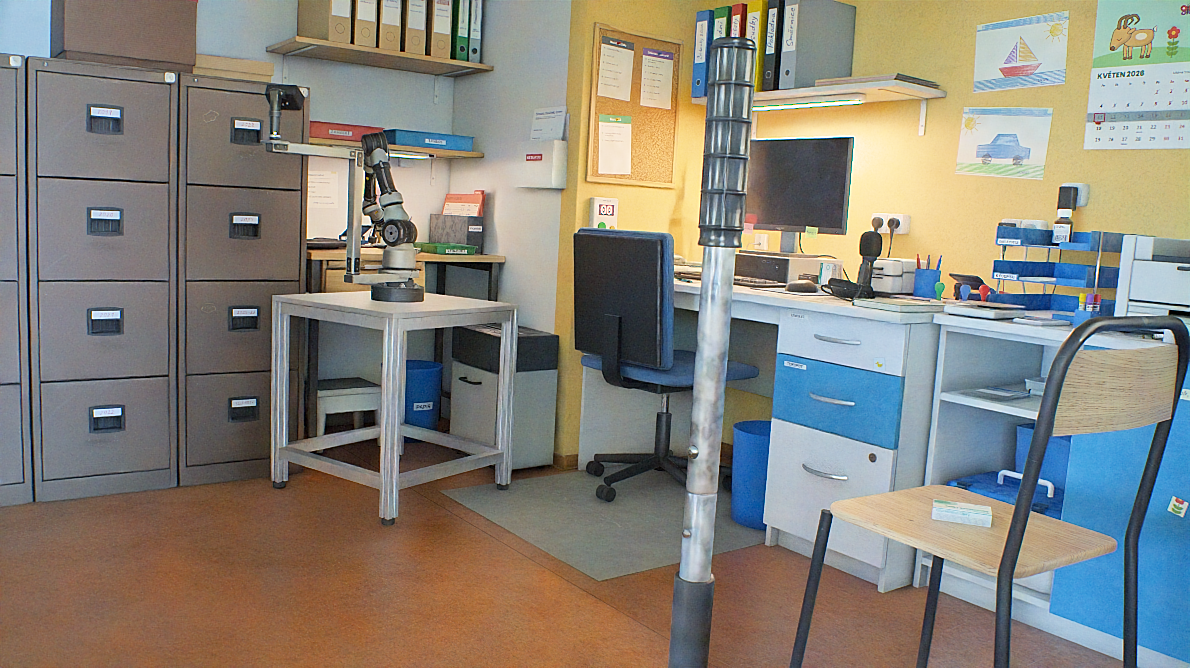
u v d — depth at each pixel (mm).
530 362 3412
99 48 2750
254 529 2690
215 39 3513
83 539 2520
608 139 3446
